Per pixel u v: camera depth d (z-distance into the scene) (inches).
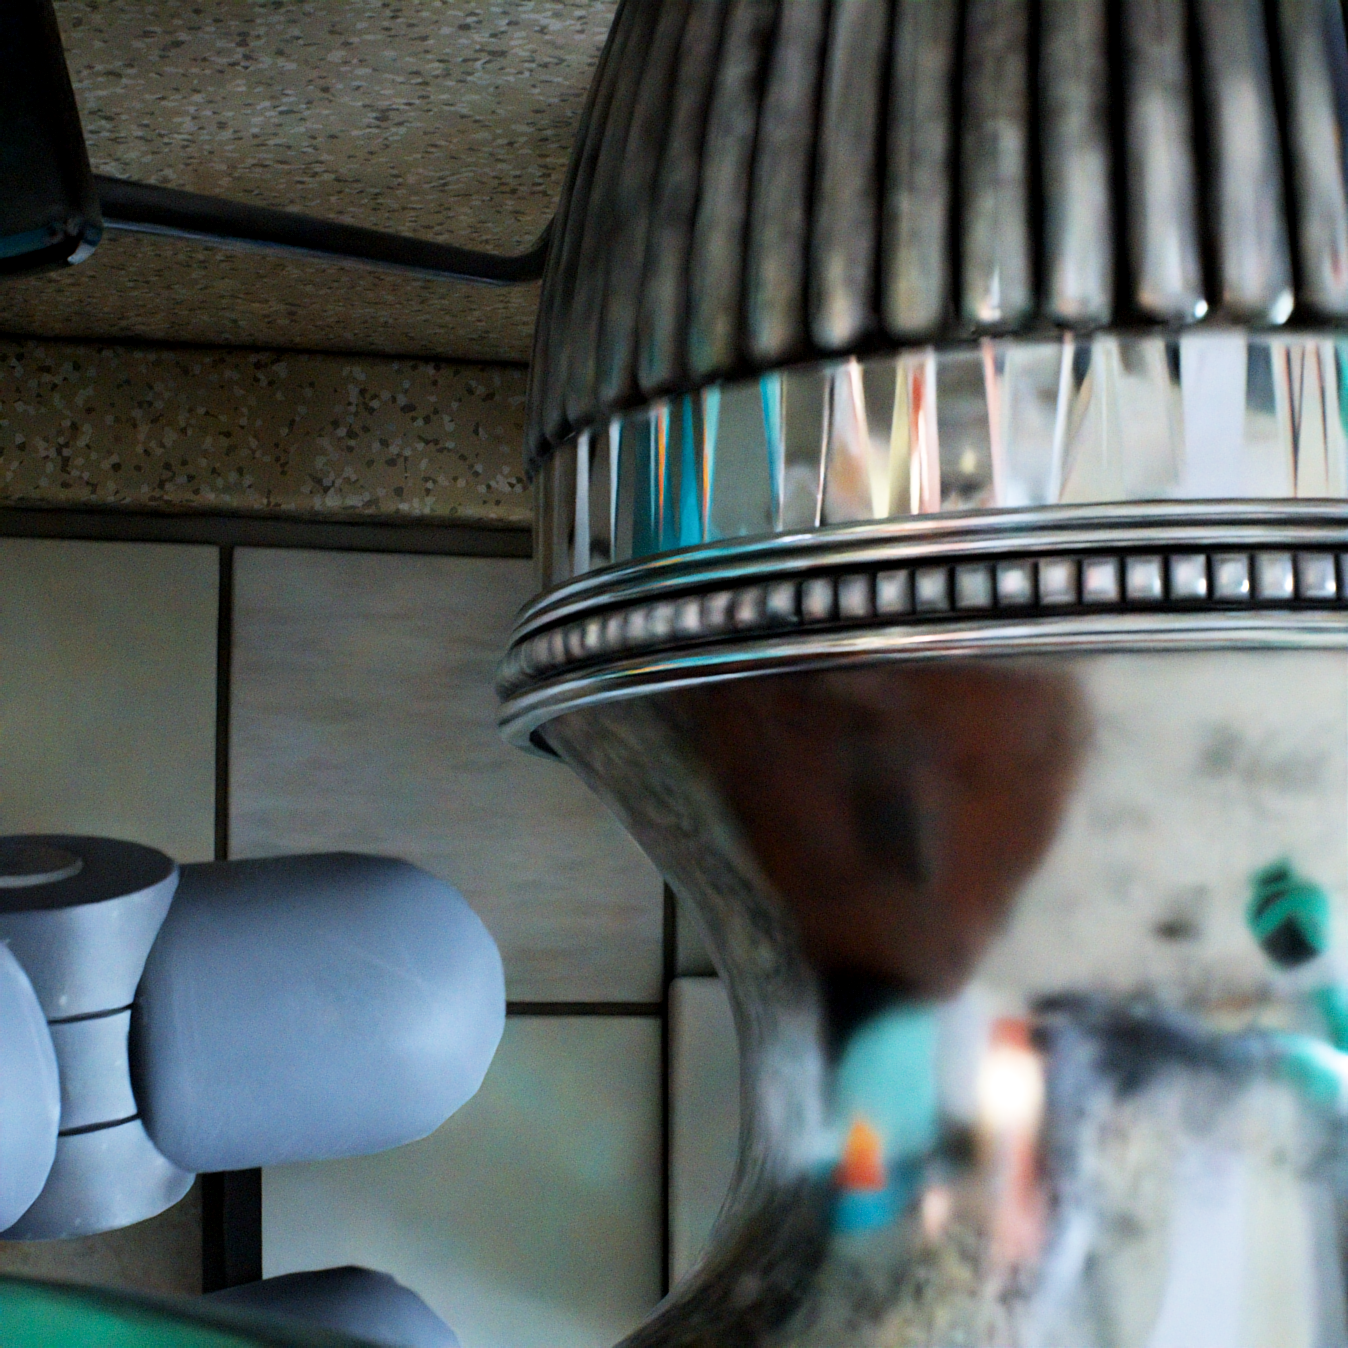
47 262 12.51
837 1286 9.53
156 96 16.27
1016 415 8.73
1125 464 8.60
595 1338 22.73
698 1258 10.47
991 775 9.01
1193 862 8.99
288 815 22.51
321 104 16.50
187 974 6.10
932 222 8.90
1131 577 8.41
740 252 9.39
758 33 9.60
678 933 23.37
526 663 10.13
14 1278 2.39
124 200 12.94
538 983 22.95
